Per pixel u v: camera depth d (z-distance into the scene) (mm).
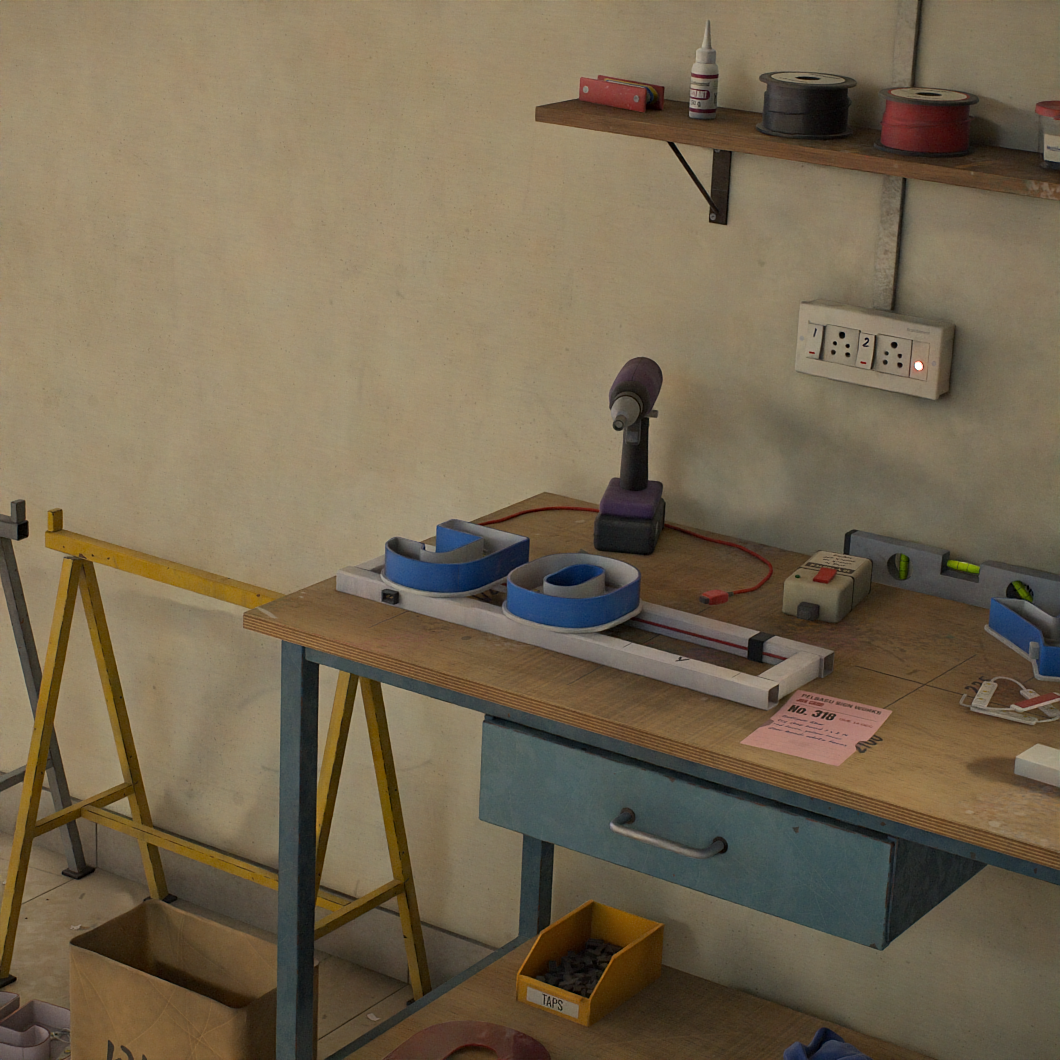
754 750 2573
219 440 3690
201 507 3740
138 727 3920
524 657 2790
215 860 3587
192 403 3702
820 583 2931
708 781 2633
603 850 2711
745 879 2617
